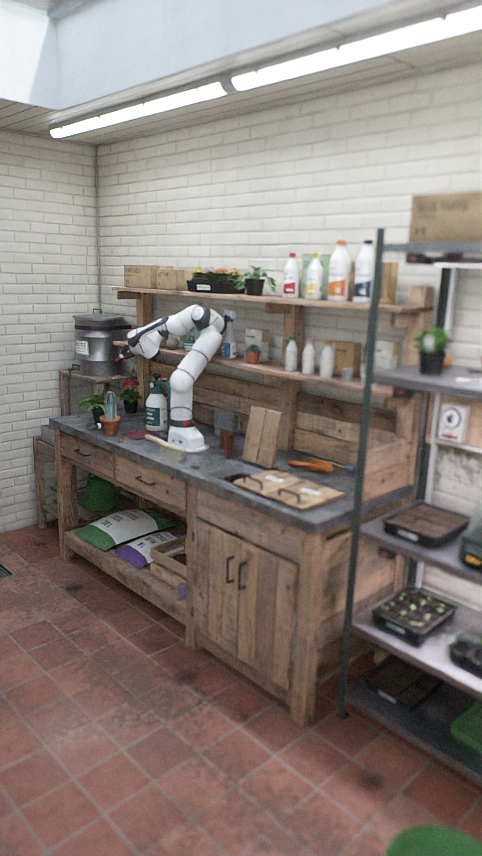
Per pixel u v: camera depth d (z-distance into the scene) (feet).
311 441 10.049
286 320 9.822
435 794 7.187
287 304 9.644
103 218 13.588
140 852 6.360
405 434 8.565
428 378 6.898
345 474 9.149
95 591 11.436
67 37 10.055
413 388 6.804
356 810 6.939
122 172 12.842
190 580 9.464
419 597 8.444
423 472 8.702
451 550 7.174
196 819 6.763
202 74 8.331
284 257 10.032
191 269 11.738
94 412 11.598
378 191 8.605
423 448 8.565
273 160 9.876
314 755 7.711
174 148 11.541
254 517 8.188
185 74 8.344
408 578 9.058
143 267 11.486
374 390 8.141
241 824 6.718
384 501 8.311
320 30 6.687
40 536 13.678
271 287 9.609
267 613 8.206
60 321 13.653
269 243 10.204
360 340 9.198
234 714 8.382
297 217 9.711
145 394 13.064
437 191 7.994
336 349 9.137
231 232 10.816
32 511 14.133
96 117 10.511
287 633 7.985
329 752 7.767
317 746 7.860
